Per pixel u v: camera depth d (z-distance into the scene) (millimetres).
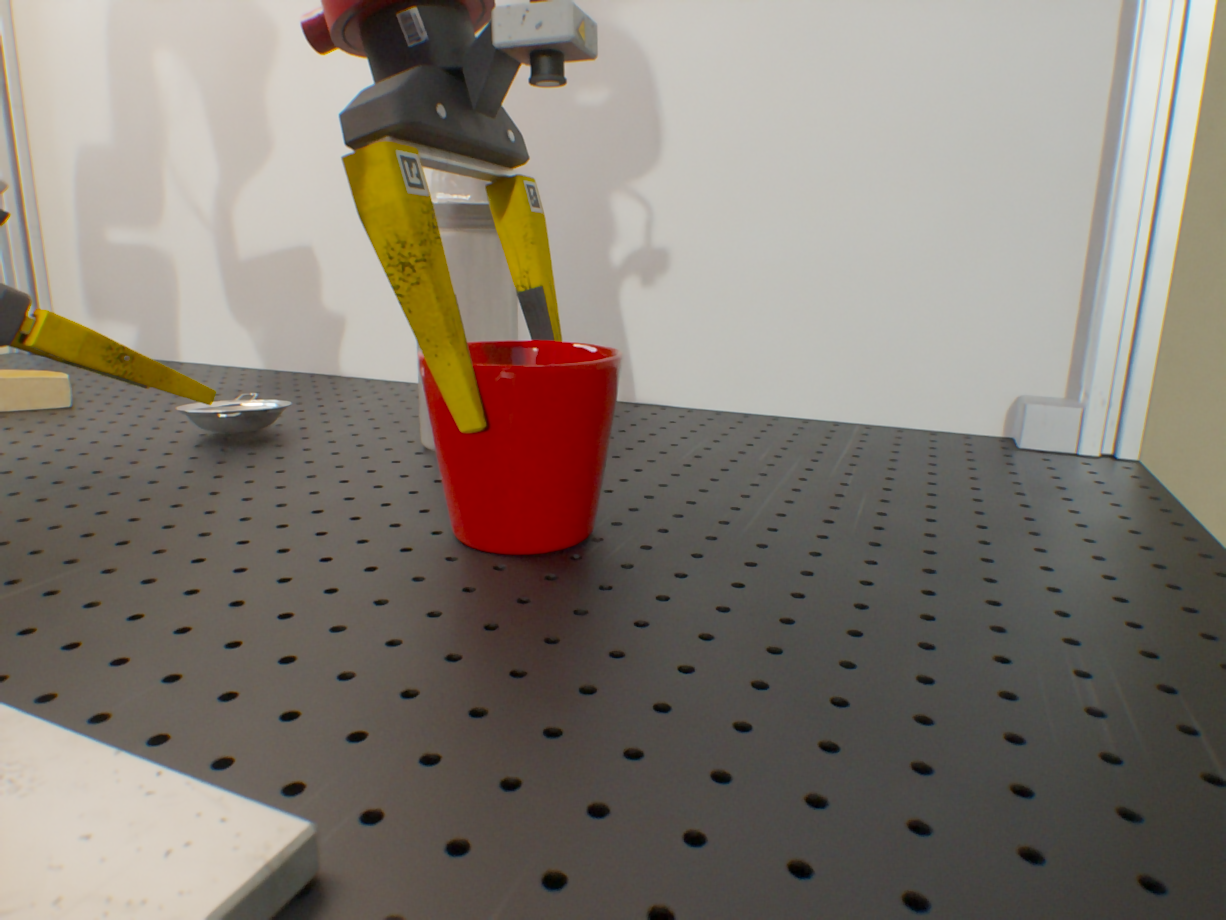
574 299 723
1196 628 295
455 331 312
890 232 608
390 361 818
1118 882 173
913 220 600
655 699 244
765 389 674
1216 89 607
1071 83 541
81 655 263
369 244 795
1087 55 533
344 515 408
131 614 293
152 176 889
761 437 597
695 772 210
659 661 267
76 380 802
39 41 912
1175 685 255
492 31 322
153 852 159
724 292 668
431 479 474
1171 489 683
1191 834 187
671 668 263
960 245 591
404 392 760
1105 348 535
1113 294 526
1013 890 171
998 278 586
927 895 169
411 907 164
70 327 426
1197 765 214
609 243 698
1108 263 524
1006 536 392
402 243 294
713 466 514
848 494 458
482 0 341
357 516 407
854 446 574
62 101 919
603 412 353
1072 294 570
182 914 144
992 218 579
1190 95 485
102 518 396
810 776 209
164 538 371
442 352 311
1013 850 182
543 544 357
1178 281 646
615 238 694
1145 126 498
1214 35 600
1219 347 647
